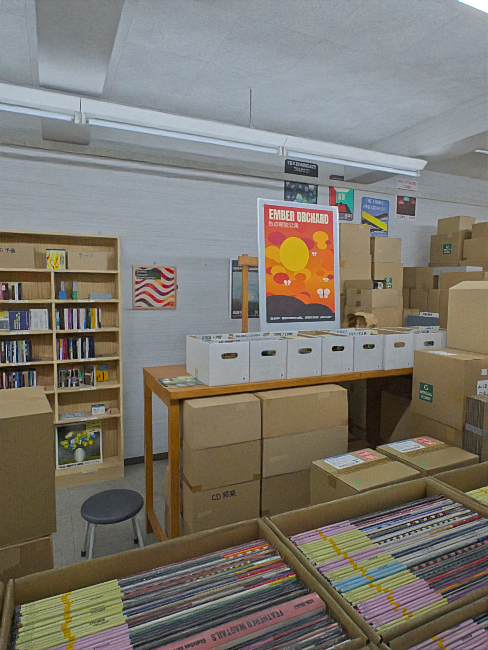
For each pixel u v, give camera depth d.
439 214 4.605
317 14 1.935
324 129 3.345
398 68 2.407
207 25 2.023
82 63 1.925
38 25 1.645
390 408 2.764
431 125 3.096
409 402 2.614
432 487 0.761
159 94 2.754
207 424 1.786
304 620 0.457
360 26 2.022
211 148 3.456
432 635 0.437
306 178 3.831
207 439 1.791
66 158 3.007
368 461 1.801
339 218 4.045
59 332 2.886
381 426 2.847
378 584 0.514
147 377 2.266
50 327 3.031
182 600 0.482
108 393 3.237
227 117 3.121
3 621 0.438
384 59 2.313
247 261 2.513
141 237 3.271
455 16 1.942
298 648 0.420
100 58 1.881
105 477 3.099
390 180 4.279
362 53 2.255
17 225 2.909
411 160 3.175
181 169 3.364
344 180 4.024
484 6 1.349
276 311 2.584
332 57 2.297
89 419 3.011
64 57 1.875
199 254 3.480
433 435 2.218
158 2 1.861
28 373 2.835
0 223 2.865
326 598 0.478
